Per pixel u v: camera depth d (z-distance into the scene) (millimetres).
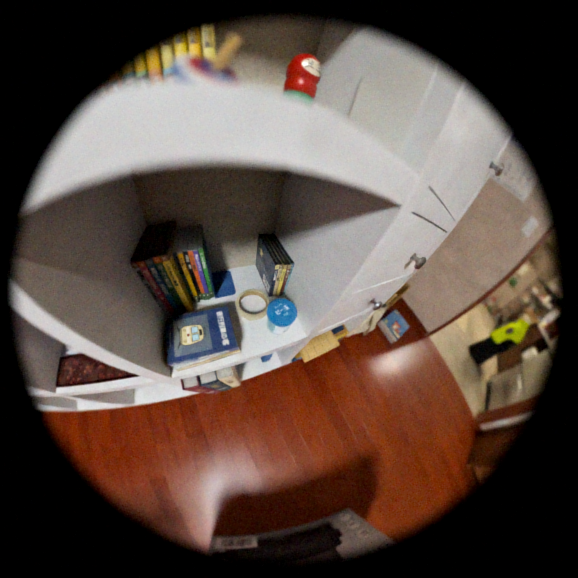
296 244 340
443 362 865
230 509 231
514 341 520
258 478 347
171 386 480
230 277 450
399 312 1133
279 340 359
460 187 136
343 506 272
